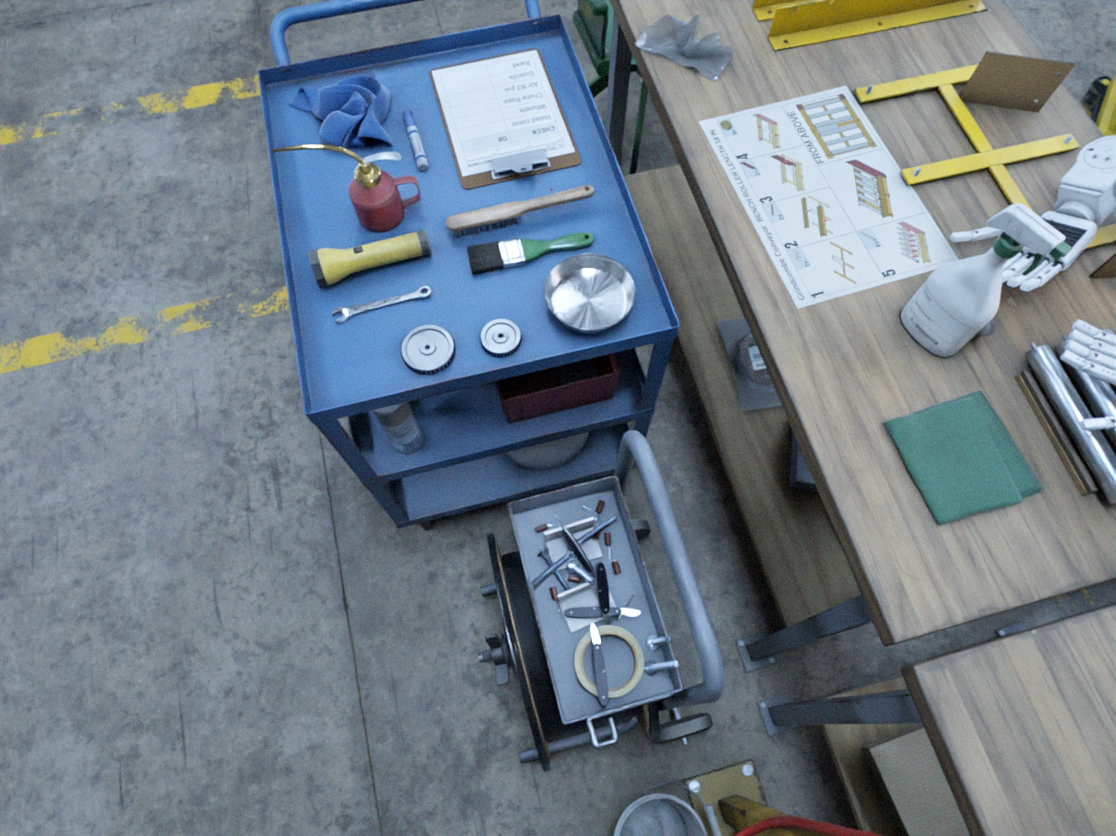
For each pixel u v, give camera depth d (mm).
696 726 1583
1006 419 1090
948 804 1418
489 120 1382
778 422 1784
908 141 1302
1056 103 1341
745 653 1776
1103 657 938
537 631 1239
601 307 1212
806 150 1291
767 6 1432
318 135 1370
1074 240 1092
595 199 1315
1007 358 1131
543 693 1229
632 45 1422
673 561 874
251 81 2510
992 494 1035
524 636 1235
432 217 1297
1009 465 1055
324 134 1335
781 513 1694
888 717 1103
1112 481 1009
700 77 1359
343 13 1413
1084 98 2504
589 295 1221
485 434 1484
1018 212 900
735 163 1278
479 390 1523
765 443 1762
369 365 1180
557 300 1217
